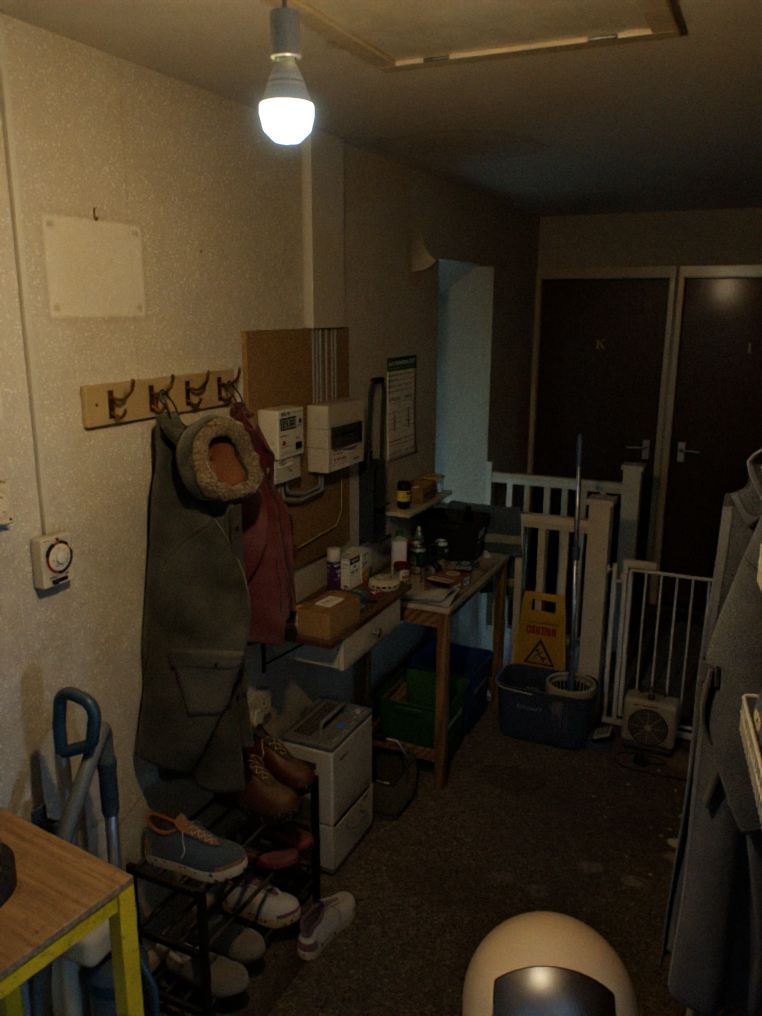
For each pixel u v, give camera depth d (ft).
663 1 4.783
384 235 10.373
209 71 6.433
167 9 5.089
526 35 5.477
